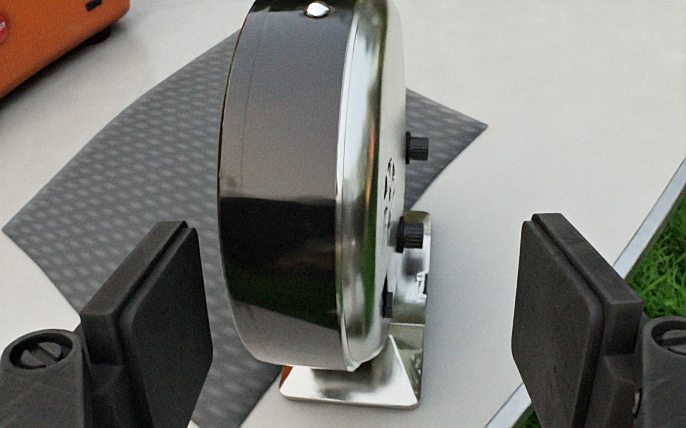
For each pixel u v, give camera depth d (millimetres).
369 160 126
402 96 168
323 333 138
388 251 150
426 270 224
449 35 349
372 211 128
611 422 72
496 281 238
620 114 295
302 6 137
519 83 315
